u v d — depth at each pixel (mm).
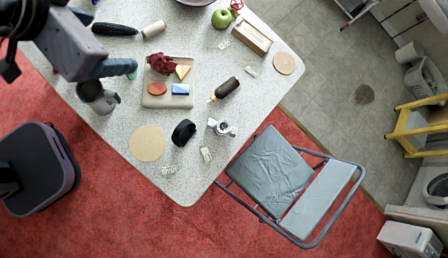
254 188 1116
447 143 2031
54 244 1133
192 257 1419
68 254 1157
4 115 1081
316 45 1897
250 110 856
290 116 1742
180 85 750
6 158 890
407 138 1951
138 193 1351
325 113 1855
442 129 1499
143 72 740
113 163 1317
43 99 1187
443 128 1485
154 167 728
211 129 802
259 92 874
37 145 961
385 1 2012
